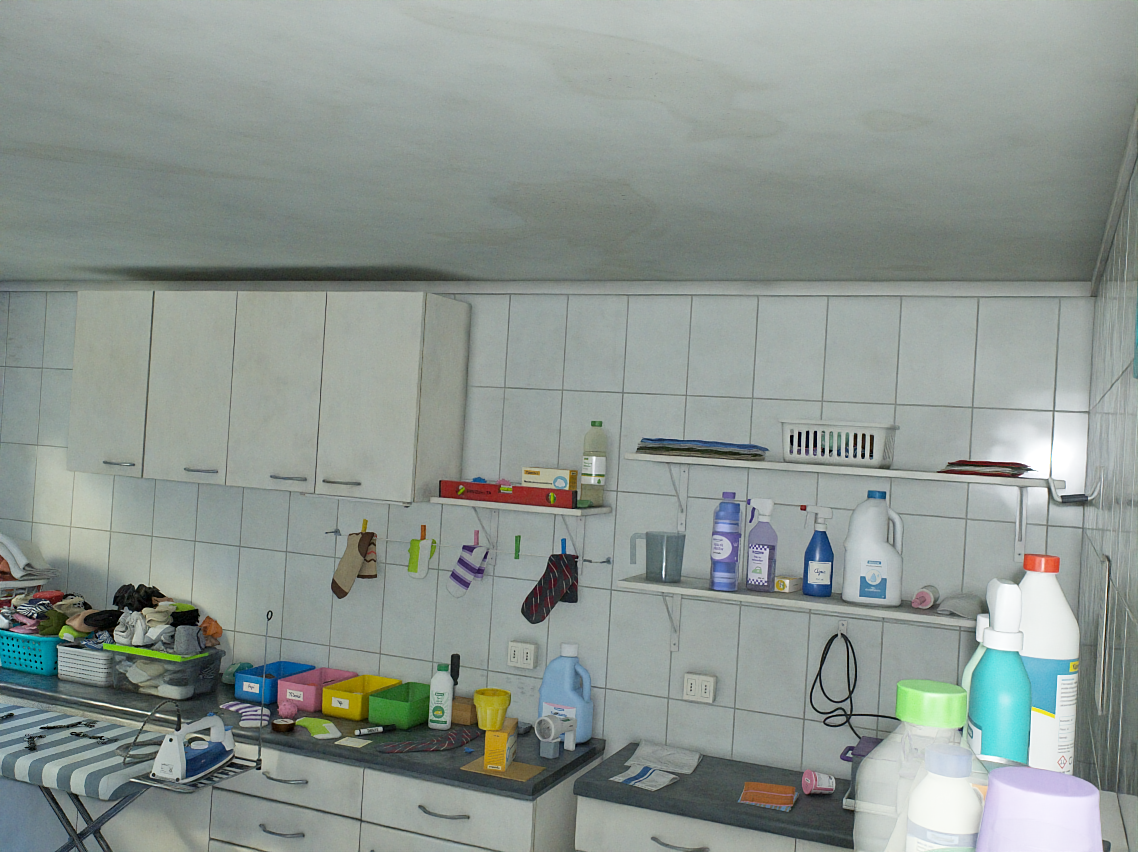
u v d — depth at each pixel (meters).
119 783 2.976
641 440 3.173
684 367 3.364
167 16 1.366
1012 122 1.591
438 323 3.460
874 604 2.931
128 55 1.525
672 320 3.384
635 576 3.264
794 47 1.344
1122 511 1.485
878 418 3.137
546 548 3.522
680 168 1.974
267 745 3.283
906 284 3.107
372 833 3.146
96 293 3.882
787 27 1.282
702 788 2.979
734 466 3.029
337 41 1.419
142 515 4.171
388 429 3.402
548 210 2.415
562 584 3.416
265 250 3.239
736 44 1.346
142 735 3.364
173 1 1.314
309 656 3.859
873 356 3.148
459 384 3.602
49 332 4.386
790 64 1.405
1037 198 2.040
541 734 3.181
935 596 2.959
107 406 3.846
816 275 3.096
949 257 2.695
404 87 1.596
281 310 3.572
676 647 3.341
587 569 3.466
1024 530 2.975
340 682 3.606
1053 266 2.733
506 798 2.988
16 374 4.448
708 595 3.045
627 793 2.924
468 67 1.491
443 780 3.051
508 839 2.981
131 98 1.736
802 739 3.192
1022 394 2.992
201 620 4.047
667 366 3.385
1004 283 3.007
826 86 1.482
